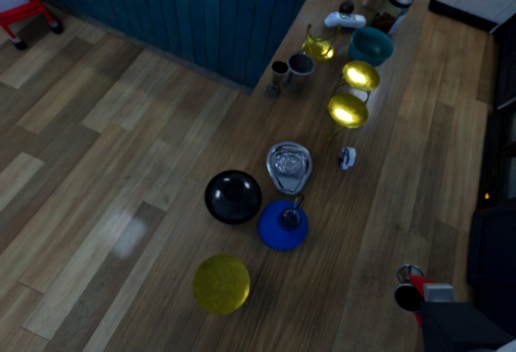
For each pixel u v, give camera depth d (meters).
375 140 0.736
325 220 0.634
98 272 1.466
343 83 0.739
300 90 0.762
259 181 0.650
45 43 1.974
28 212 1.536
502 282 1.478
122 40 2.072
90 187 1.631
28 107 1.773
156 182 1.692
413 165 1.975
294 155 0.627
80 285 1.434
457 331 0.281
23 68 1.875
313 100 0.761
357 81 0.725
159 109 1.888
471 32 2.614
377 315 1.561
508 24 2.510
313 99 0.762
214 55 1.776
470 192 1.949
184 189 1.698
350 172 0.690
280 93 0.751
